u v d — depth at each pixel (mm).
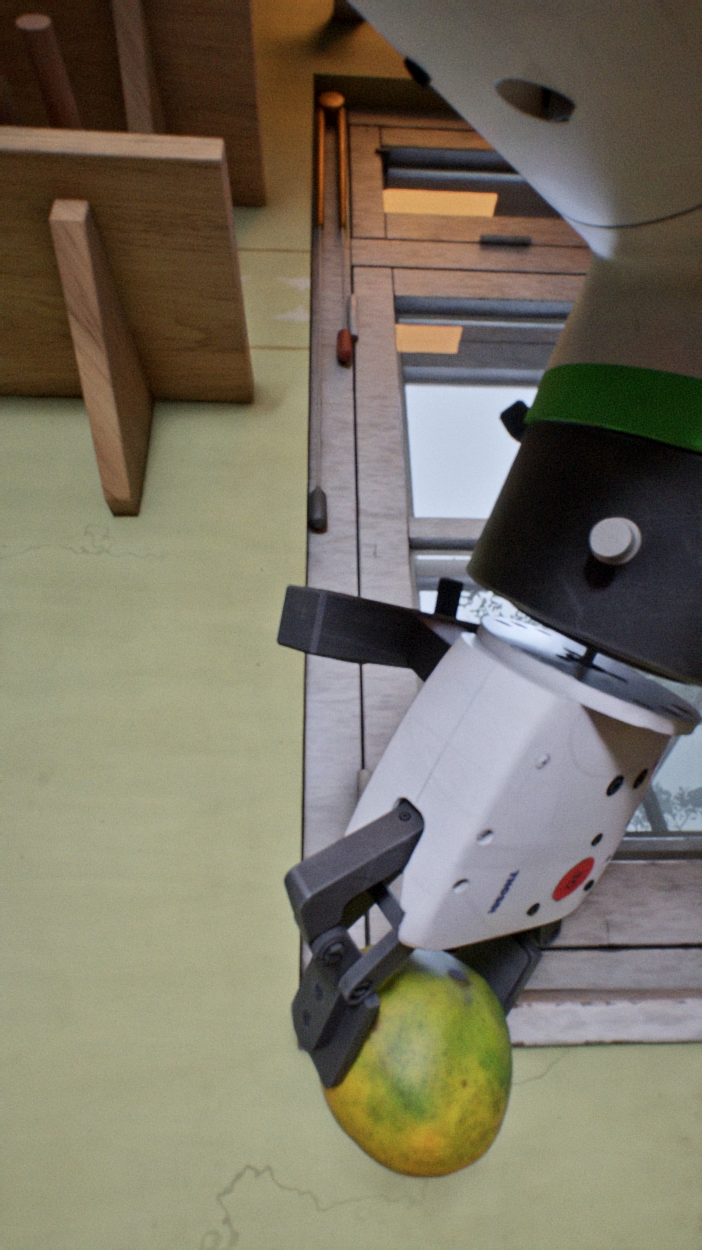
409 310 675
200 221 397
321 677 478
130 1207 323
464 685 182
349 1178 332
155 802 405
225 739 425
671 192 118
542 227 716
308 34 802
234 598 469
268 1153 335
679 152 109
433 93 788
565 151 115
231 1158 333
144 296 447
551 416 167
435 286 666
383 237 694
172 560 479
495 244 702
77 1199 323
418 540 544
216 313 461
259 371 563
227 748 422
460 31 96
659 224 128
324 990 202
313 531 532
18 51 534
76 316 405
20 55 536
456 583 280
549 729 168
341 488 552
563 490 159
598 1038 353
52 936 371
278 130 715
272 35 797
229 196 396
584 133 109
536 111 109
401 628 249
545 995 381
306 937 179
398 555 527
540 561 162
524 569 166
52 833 394
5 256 418
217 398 541
